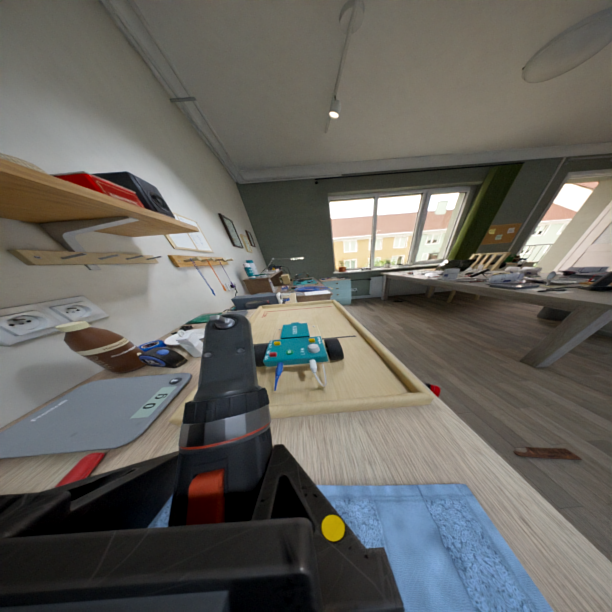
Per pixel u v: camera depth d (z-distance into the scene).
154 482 0.058
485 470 0.148
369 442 0.178
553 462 0.608
